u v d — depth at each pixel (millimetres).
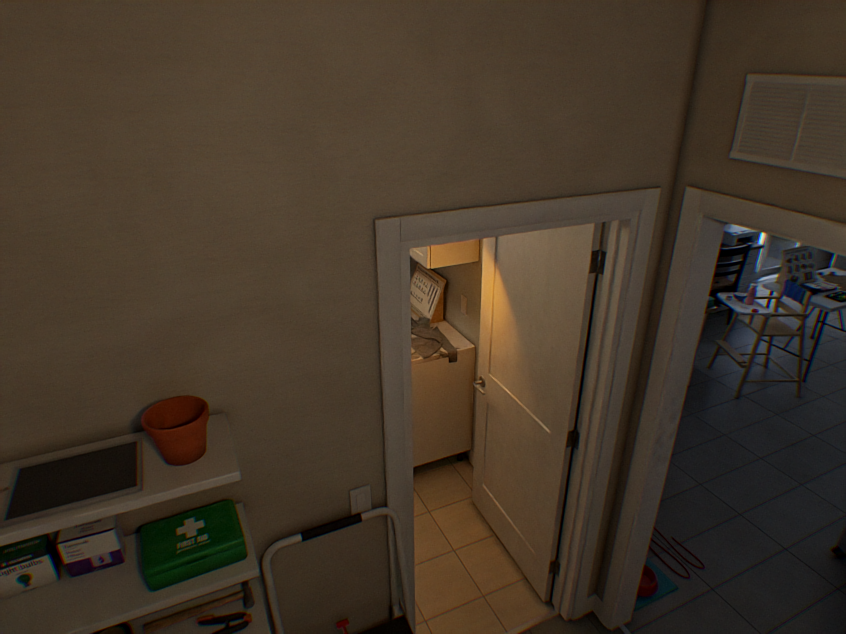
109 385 1337
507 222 1641
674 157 1848
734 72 1620
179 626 1614
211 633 1574
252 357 1471
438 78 1393
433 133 1445
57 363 1266
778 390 4708
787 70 1482
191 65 1152
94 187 1162
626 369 2152
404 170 1451
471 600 2861
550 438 2507
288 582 1843
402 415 1757
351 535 1884
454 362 3457
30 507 1158
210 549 1382
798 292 4410
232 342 1431
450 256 3145
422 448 3626
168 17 1102
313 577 1884
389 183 1447
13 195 1105
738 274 5655
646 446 2236
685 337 2031
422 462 3676
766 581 2962
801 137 1477
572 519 2515
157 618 1636
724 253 5396
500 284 2713
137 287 1278
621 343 2084
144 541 1400
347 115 1332
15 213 1119
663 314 2023
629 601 2671
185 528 1441
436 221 1533
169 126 1179
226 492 1600
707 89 1710
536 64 1495
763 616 2771
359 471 1787
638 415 2263
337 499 1793
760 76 1541
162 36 1110
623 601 2643
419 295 3904
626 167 1774
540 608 2819
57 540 1432
